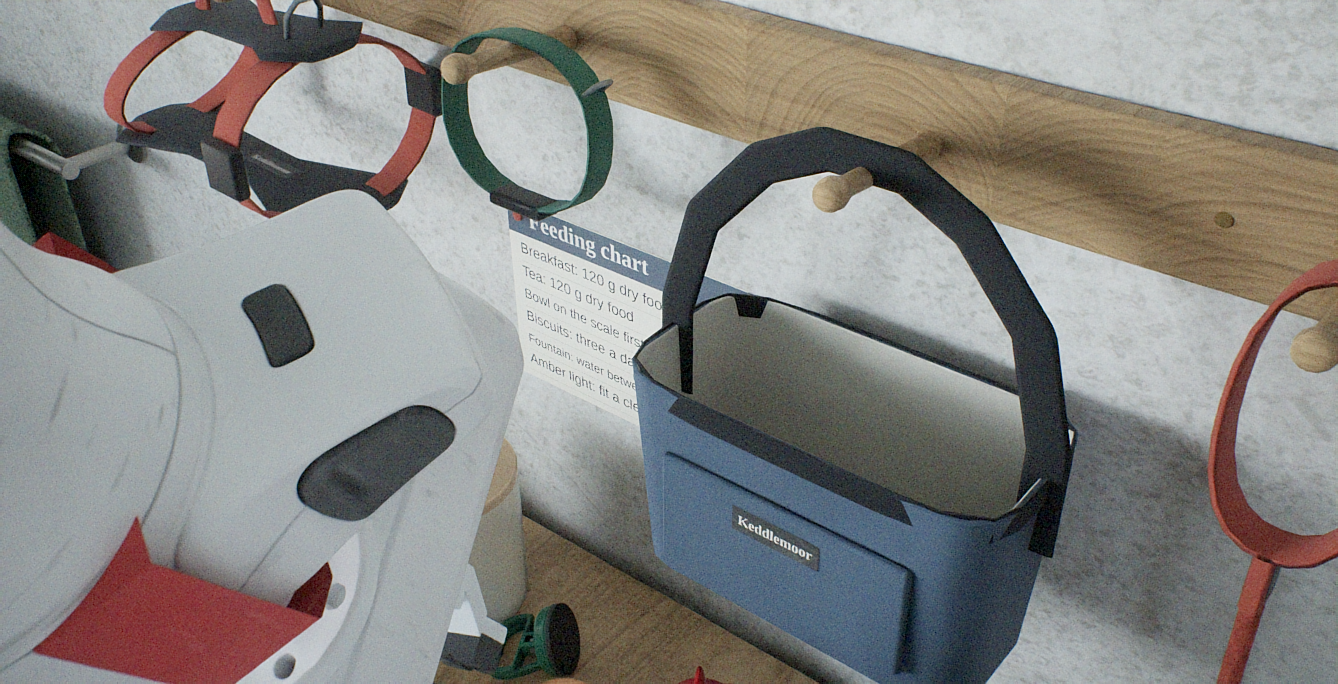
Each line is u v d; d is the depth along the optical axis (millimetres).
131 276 285
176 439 246
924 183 662
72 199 1520
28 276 229
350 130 1112
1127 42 657
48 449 225
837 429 857
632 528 1118
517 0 888
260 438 256
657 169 902
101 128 1394
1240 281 658
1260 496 726
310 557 270
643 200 925
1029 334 663
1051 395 671
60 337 231
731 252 894
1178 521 767
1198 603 785
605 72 866
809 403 863
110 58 1313
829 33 754
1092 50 670
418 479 358
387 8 979
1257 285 653
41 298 230
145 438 240
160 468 242
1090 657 857
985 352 797
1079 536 817
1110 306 729
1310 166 612
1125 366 741
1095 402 764
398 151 1015
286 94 1148
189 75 1235
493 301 1095
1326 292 634
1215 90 641
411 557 357
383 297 273
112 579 234
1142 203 670
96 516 232
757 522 759
